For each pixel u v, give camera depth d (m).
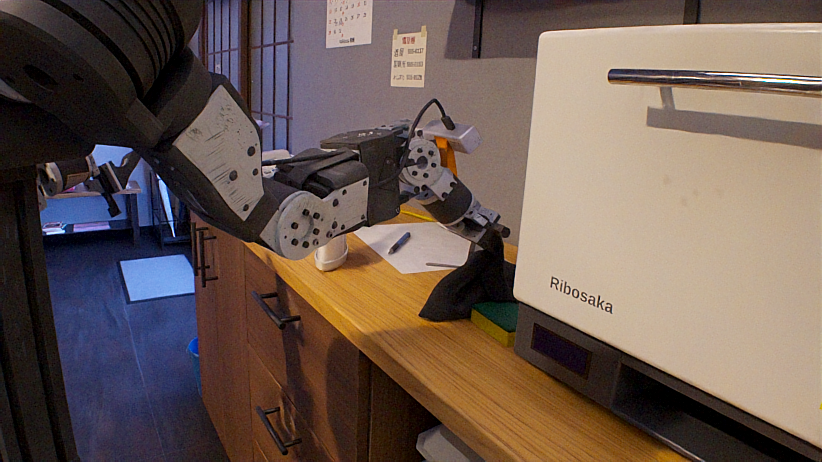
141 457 1.560
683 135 0.371
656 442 0.439
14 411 0.390
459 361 0.572
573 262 0.472
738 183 0.340
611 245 0.435
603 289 0.446
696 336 0.376
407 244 0.998
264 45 2.418
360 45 1.479
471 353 0.591
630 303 0.424
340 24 1.569
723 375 0.359
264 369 1.069
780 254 0.320
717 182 0.353
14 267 0.370
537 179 0.500
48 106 0.285
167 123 0.303
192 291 2.861
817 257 0.301
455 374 0.545
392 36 1.333
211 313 1.478
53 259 3.247
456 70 1.131
